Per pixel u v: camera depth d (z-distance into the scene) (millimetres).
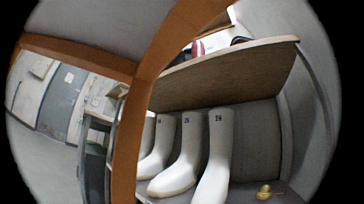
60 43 71
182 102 492
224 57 201
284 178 141
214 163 262
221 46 620
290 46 92
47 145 583
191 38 73
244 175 278
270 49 133
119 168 93
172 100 482
